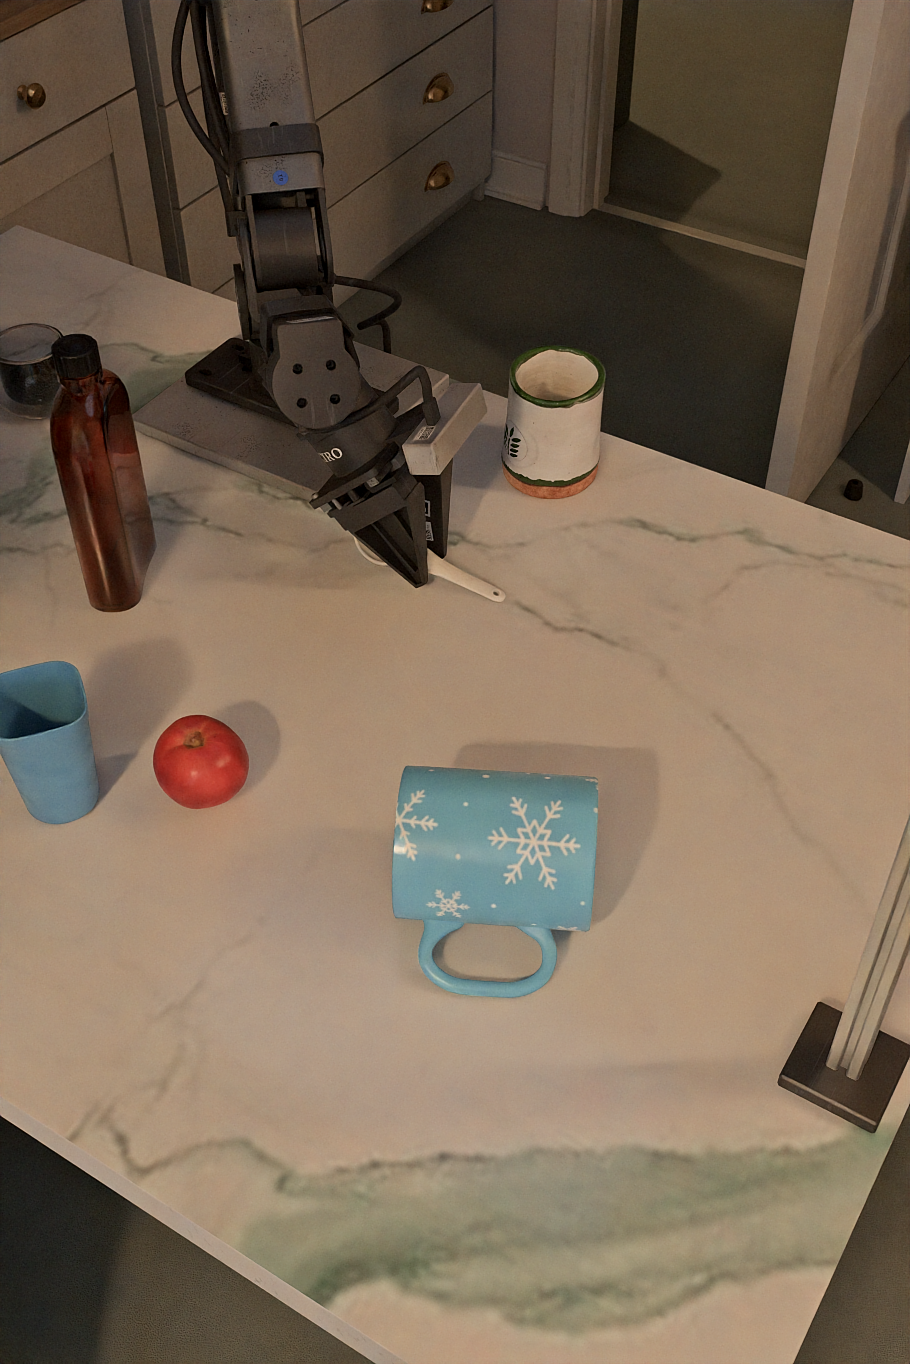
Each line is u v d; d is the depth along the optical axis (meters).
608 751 1.045
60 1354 1.544
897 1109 0.851
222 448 1.272
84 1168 0.857
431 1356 0.755
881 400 2.746
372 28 2.655
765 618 1.141
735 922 0.942
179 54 1.082
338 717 1.069
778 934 0.936
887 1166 1.688
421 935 0.936
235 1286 1.594
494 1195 0.815
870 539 1.207
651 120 3.563
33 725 0.994
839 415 2.502
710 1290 0.778
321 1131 0.842
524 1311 0.771
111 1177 0.838
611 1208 0.810
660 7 4.049
